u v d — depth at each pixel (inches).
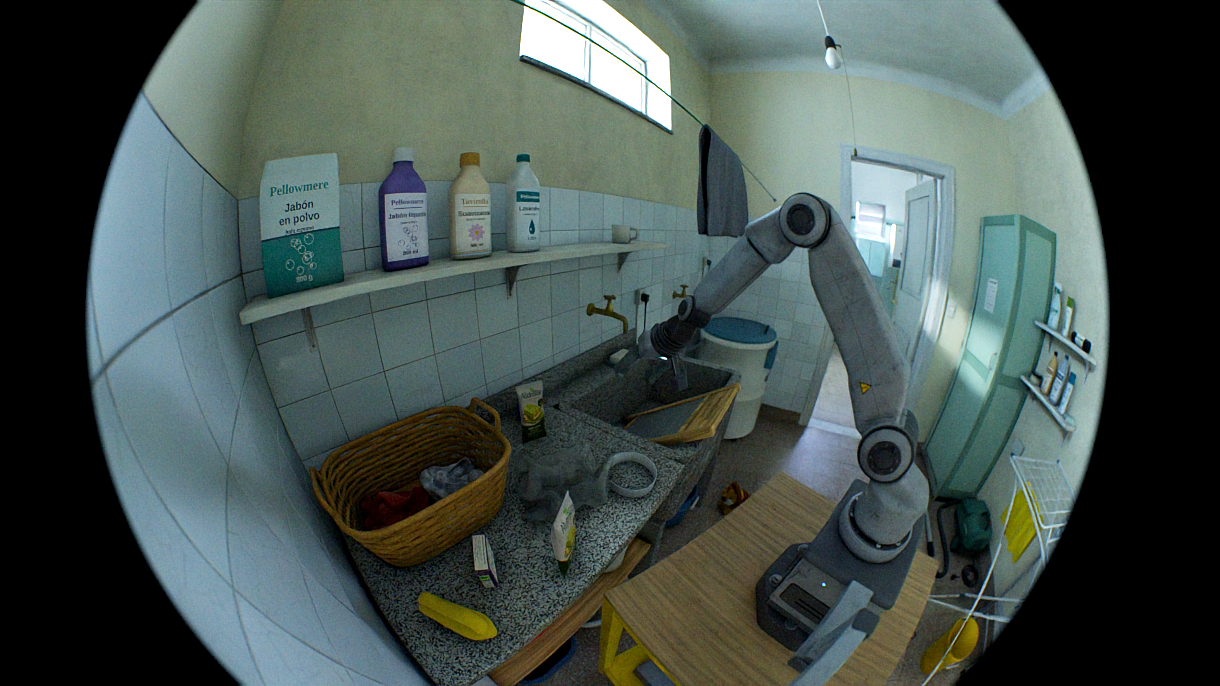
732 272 16.30
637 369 55.86
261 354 15.43
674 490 32.87
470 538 20.31
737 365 73.73
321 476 15.52
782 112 68.19
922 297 60.15
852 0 24.75
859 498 10.87
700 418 36.21
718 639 11.44
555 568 18.52
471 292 32.70
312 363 19.62
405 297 26.55
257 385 12.72
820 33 42.46
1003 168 24.33
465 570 17.24
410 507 21.21
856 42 38.80
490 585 16.02
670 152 63.29
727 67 72.58
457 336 32.20
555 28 38.59
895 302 83.36
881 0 19.19
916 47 25.73
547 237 40.17
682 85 63.33
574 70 44.90
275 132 12.40
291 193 12.80
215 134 4.85
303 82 12.49
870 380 10.24
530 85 31.61
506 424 36.51
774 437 81.82
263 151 12.11
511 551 19.68
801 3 34.13
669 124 61.61
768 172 76.78
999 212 30.39
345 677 2.55
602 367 52.74
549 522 22.94
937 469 43.99
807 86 60.47
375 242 23.01
